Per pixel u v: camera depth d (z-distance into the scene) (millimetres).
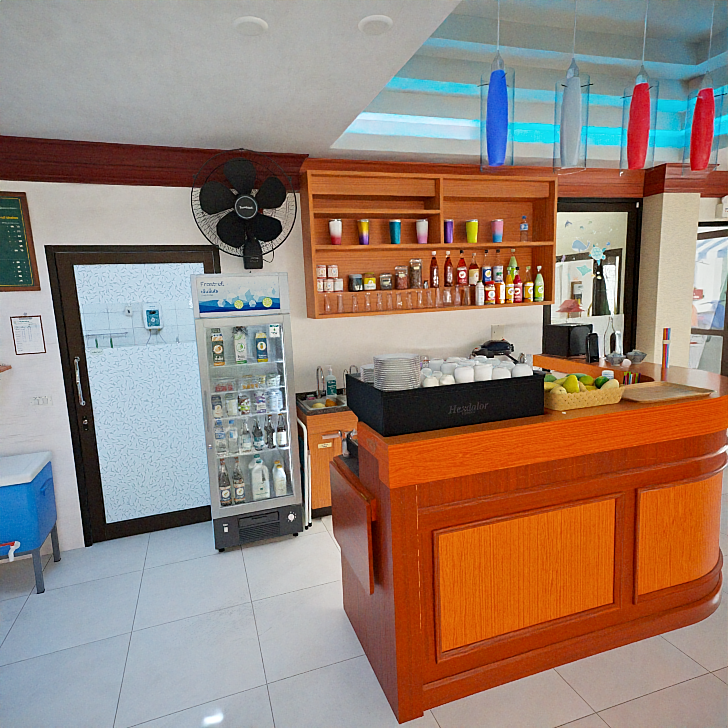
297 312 3768
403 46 2018
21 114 2603
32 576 3095
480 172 4064
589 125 3990
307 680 2156
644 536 2280
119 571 3088
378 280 3936
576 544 2157
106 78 2209
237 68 2147
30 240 3073
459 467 1864
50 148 3023
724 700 2002
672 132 4309
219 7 1704
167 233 3327
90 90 2328
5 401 3158
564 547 2137
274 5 1703
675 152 4299
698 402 2218
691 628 2395
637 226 4707
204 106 2551
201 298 2942
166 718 2010
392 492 1788
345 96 2491
